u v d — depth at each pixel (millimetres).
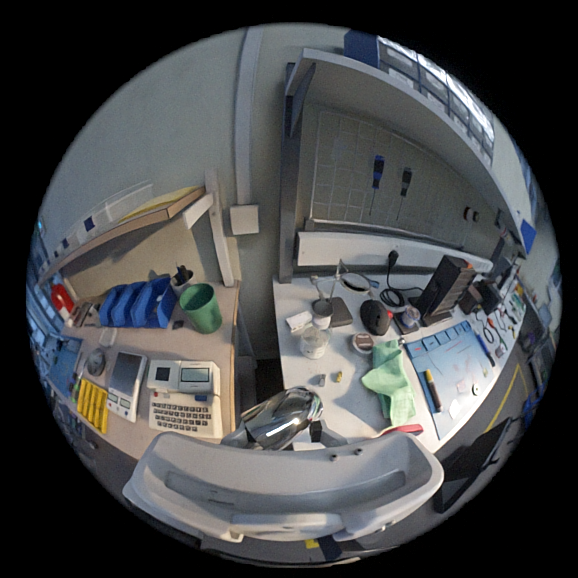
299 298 498
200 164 297
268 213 436
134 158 201
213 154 288
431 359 349
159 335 384
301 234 429
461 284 351
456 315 475
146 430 192
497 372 254
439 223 503
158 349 353
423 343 386
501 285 416
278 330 416
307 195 414
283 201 356
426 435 207
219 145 275
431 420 231
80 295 401
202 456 64
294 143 260
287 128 233
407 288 568
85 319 339
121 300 369
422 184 387
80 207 172
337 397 302
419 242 510
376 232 480
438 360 344
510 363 785
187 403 241
